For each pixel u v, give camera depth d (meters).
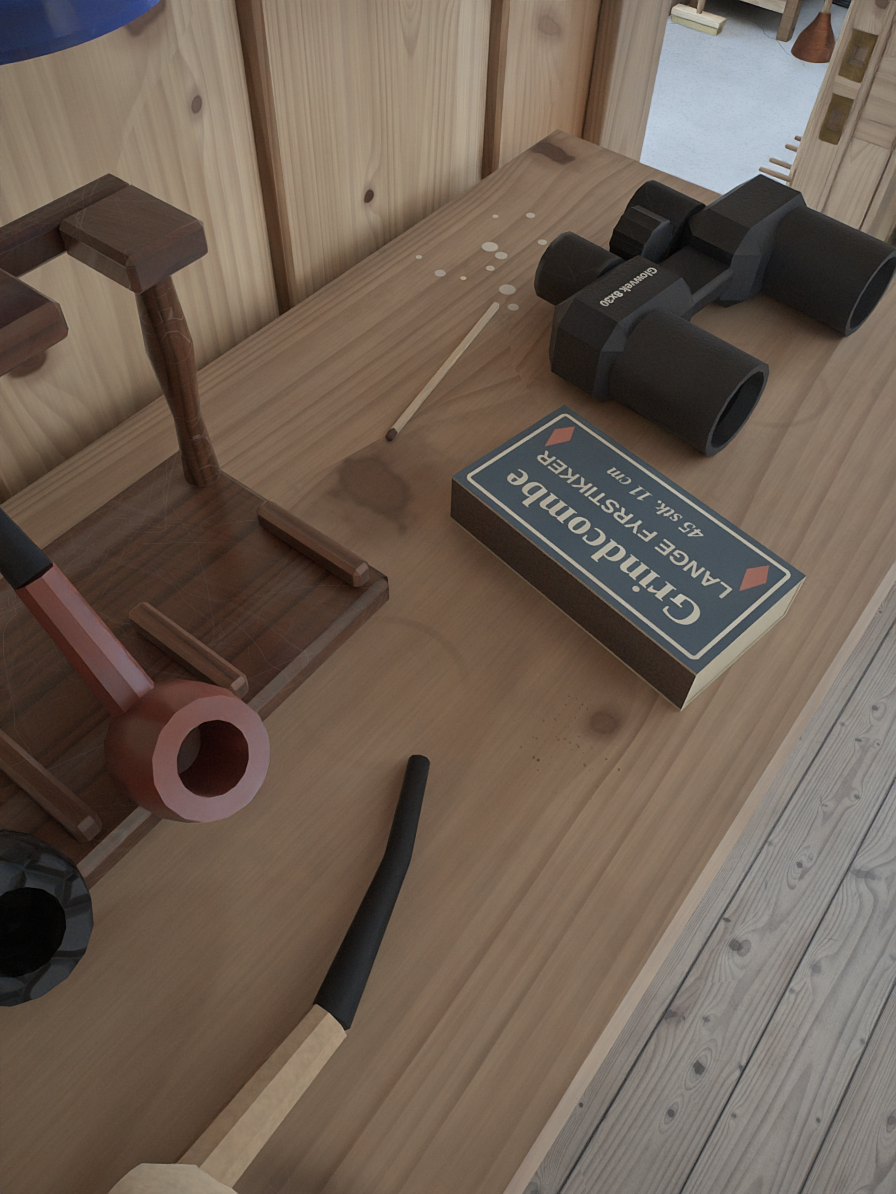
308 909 0.276
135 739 0.245
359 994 0.250
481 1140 0.242
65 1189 0.232
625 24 0.576
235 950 0.268
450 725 0.315
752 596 0.322
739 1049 1.478
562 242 0.426
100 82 0.334
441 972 0.266
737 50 3.680
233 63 0.382
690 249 0.442
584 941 0.273
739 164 3.146
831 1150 1.398
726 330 0.451
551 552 0.331
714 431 0.401
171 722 0.241
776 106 3.406
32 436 0.390
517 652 0.334
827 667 0.334
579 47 0.577
